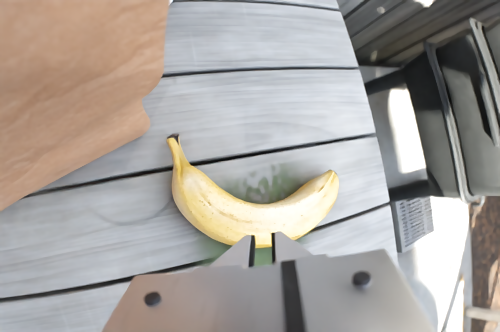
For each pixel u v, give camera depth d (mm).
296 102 328
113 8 75
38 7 54
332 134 340
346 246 330
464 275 1270
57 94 97
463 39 556
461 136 628
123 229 250
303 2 353
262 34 324
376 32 891
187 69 288
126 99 146
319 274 97
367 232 343
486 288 1377
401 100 1196
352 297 82
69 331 219
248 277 102
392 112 1163
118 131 201
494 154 543
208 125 289
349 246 331
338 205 332
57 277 223
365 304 78
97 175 248
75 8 63
